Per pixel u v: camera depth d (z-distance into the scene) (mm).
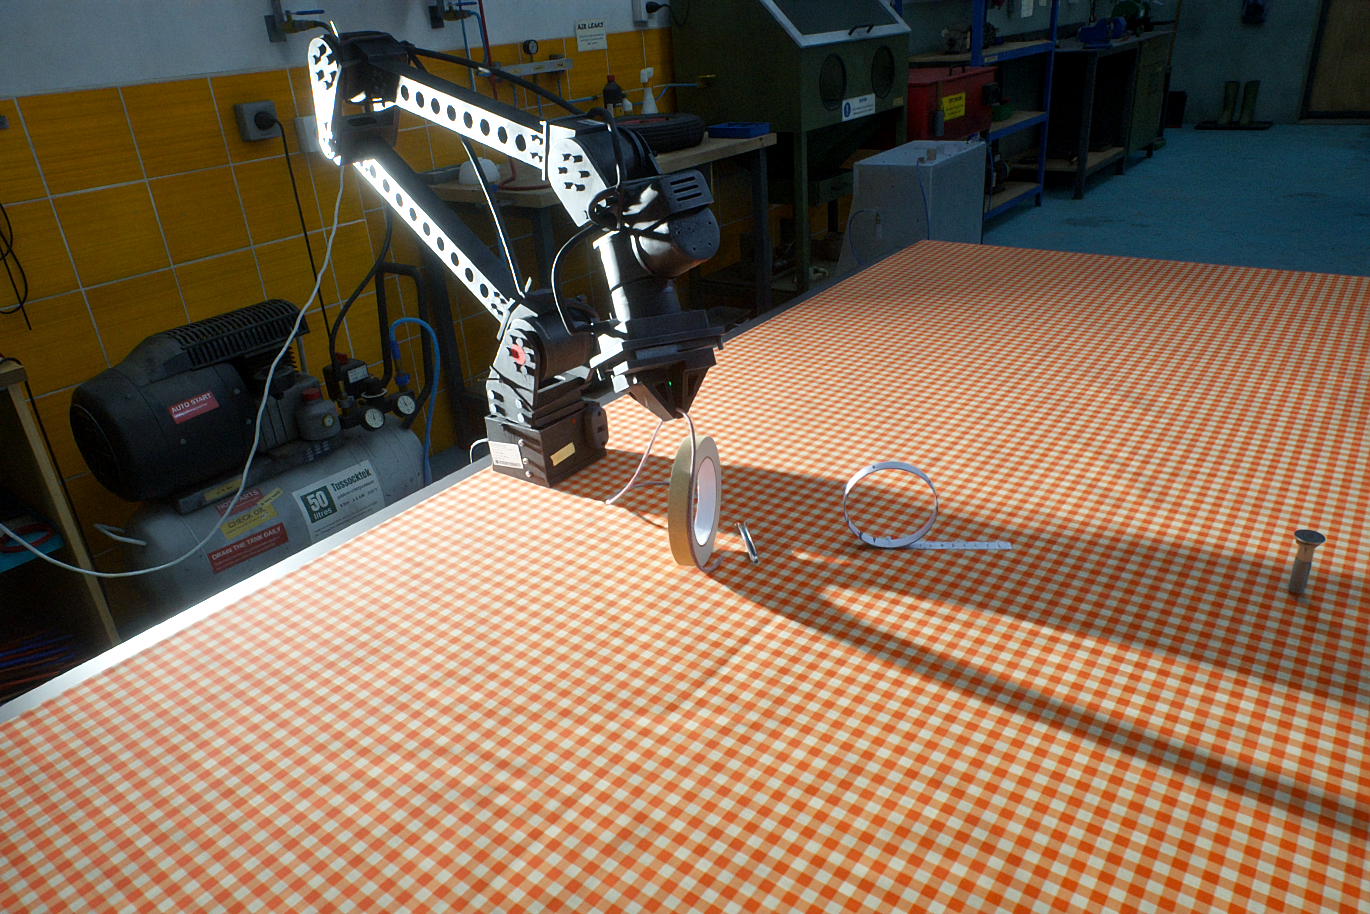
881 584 802
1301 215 5149
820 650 727
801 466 1016
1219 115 8376
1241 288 1461
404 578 869
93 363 2126
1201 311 1377
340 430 2157
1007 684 675
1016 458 995
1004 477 959
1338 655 675
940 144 2749
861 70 3533
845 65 3437
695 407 1187
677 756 636
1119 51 5889
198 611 849
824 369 1274
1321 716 622
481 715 688
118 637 1847
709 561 856
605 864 558
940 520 891
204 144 2214
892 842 557
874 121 3778
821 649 729
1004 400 1135
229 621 825
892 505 924
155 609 1985
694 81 3493
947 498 928
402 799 618
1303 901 500
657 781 616
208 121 2210
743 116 3422
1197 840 541
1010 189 5664
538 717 682
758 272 3379
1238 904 502
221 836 599
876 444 1051
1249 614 726
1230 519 853
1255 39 8004
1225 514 861
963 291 1553
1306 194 5604
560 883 548
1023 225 5399
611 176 815
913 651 718
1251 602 739
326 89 1022
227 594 871
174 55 2127
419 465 2307
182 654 784
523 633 777
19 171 1936
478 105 901
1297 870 518
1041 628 731
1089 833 551
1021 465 980
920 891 525
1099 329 1338
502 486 1026
